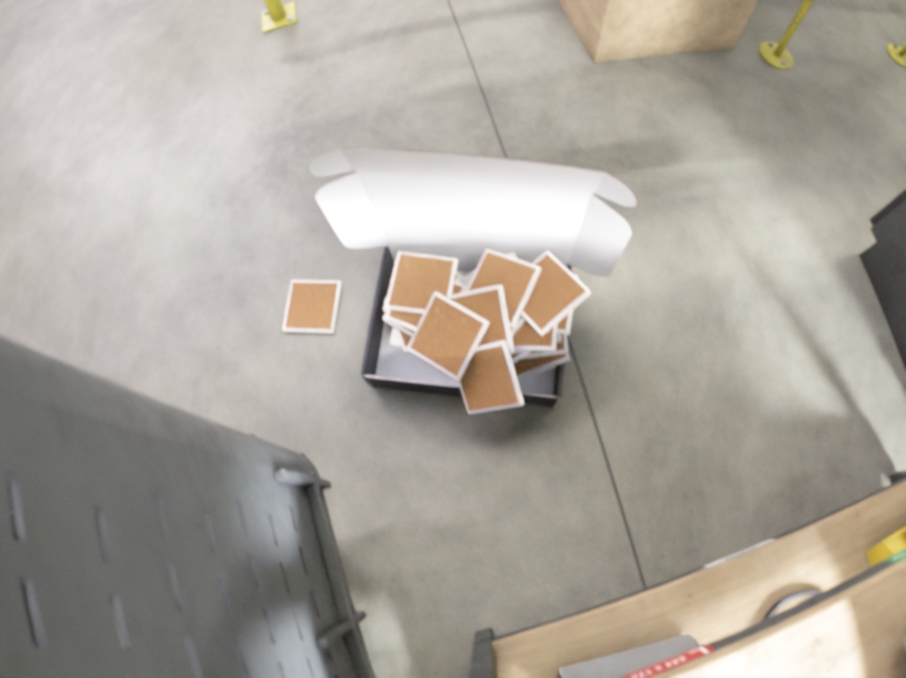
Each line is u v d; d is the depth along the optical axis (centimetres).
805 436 94.5
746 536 90.3
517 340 80.7
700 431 93.4
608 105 106.0
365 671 57.5
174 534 30.5
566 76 107.1
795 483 92.6
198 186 97.3
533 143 102.8
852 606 43.6
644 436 92.6
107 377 88.7
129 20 107.3
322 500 66.4
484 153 101.7
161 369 89.7
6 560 15.9
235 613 35.3
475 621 85.2
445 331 80.2
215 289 93.3
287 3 108.8
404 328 84.4
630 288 97.7
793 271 101.0
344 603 58.9
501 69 106.5
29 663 15.3
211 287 93.3
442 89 104.5
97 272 92.6
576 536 88.8
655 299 97.6
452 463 89.9
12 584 15.9
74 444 22.7
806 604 46.7
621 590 87.4
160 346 90.5
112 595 23.0
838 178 107.0
